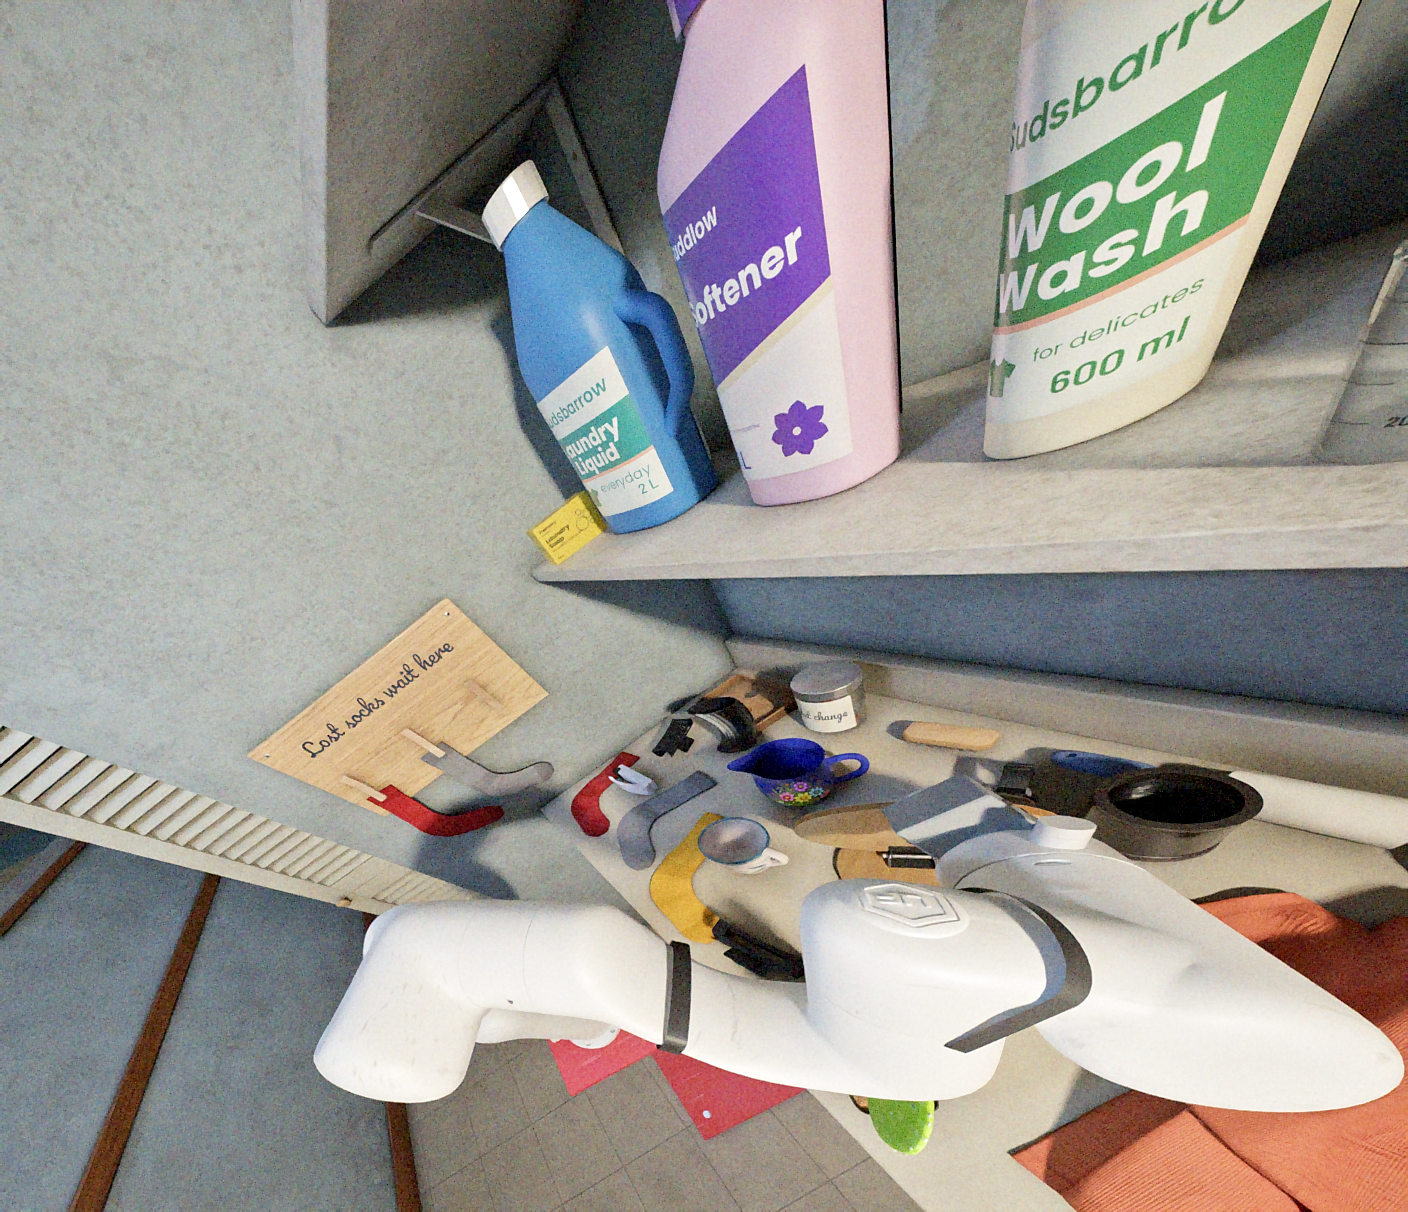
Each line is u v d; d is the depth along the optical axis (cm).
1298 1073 12.7
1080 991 14.0
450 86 27.9
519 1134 135.0
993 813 24.2
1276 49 12.5
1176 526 15.8
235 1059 138.3
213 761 65.3
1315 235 21.1
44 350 38.1
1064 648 46.3
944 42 23.0
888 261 21.7
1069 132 14.5
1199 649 38.5
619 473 43.0
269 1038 151.5
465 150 34.6
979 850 23.0
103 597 49.5
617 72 31.9
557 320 33.7
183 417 43.4
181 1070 126.1
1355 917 33.4
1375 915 33.0
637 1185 111.8
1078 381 19.2
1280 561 14.5
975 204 26.6
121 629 51.8
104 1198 95.0
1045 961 14.9
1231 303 17.3
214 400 43.5
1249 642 35.8
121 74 32.1
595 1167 119.0
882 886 18.8
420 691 69.1
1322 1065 12.3
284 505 50.3
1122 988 14.0
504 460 55.5
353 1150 138.4
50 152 32.9
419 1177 142.9
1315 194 20.4
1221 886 37.9
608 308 32.8
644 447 39.8
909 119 25.7
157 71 32.5
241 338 41.7
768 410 28.2
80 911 145.8
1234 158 14.0
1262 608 33.5
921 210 28.2
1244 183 14.5
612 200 38.8
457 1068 23.1
